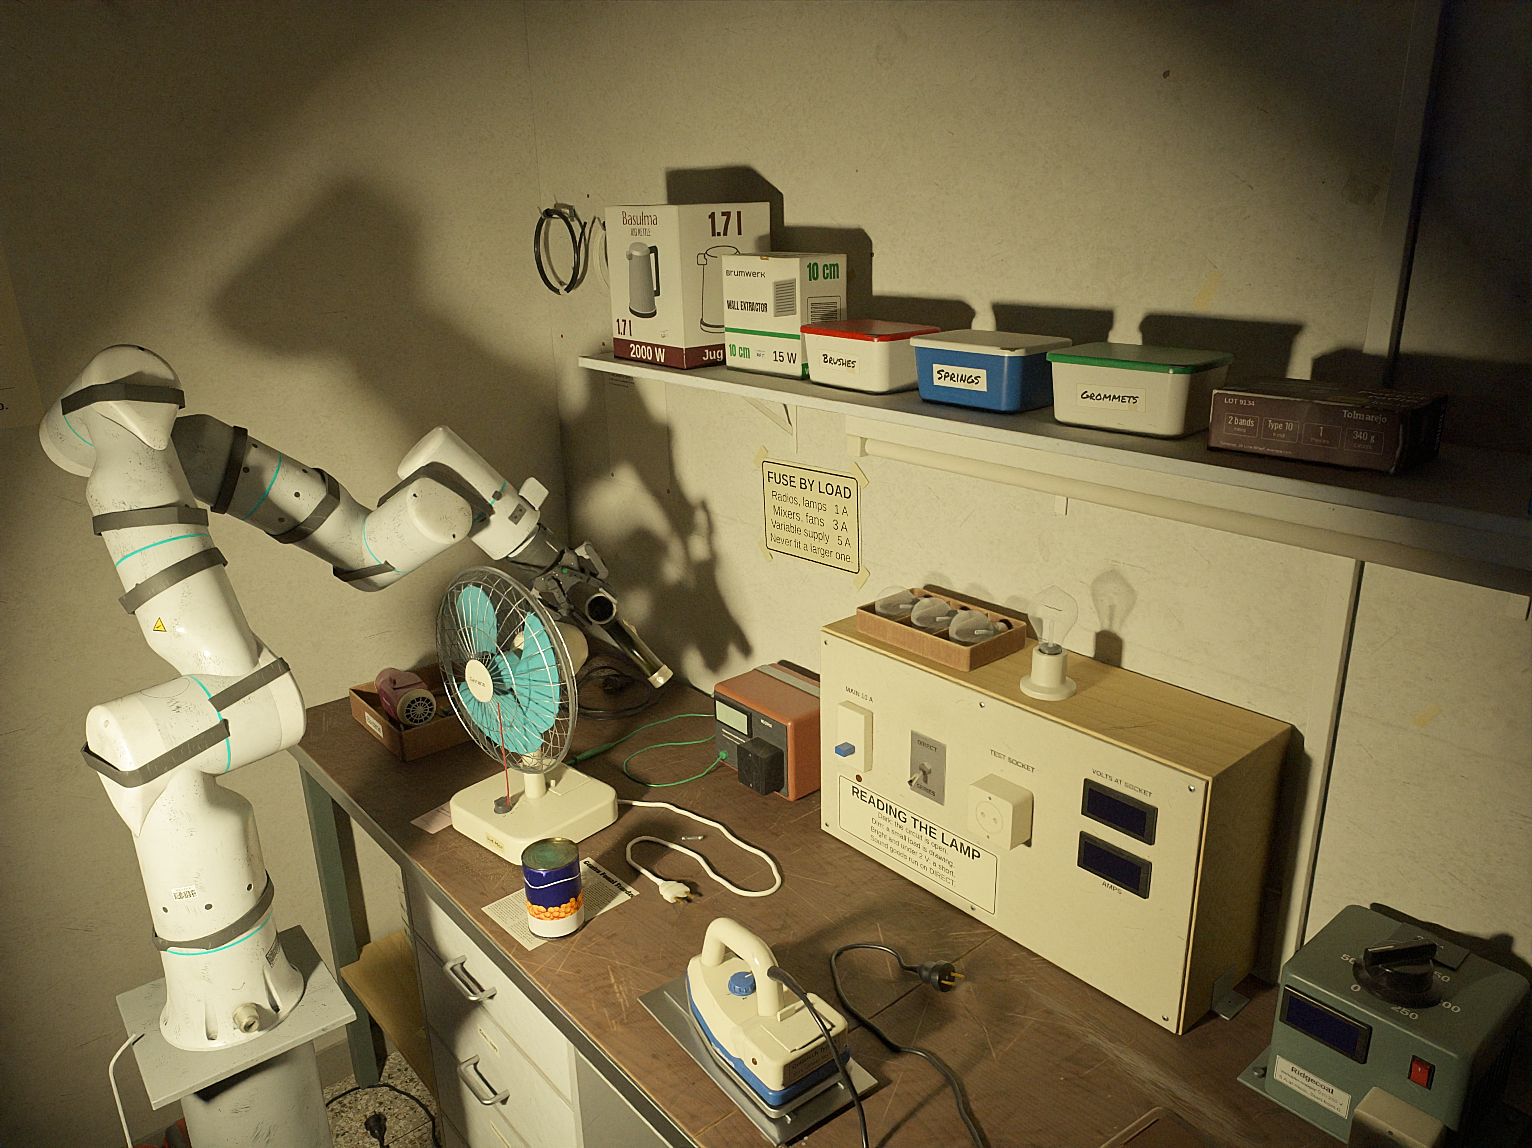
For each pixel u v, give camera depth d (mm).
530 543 1622
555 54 2099
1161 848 1226
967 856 1464
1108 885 1295
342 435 2104
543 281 2227
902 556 1699
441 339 2187
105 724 1161
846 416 1414
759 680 1869
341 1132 2278
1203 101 1193
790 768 1752
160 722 1177
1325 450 999
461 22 2070
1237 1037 1268
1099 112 1287
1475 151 1015
